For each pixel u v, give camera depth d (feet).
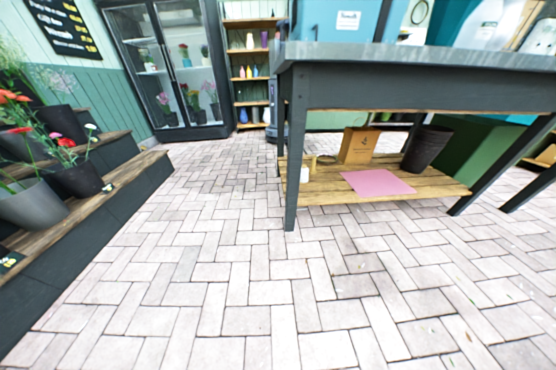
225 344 1.676
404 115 8.916
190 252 2.712
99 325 1.791
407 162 3.397
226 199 3.960
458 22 1.757
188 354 1.599
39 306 1.819
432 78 1.488
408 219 3.158
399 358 1.497
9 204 1.766
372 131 3.364
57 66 3.801
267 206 3.723
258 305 2.029
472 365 1.391
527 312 1.687
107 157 3.734
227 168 5.371
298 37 1.449
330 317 1.863
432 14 1.909
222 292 2.160
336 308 1.942
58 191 2.712
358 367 1.480
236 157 6.115
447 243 2.624
